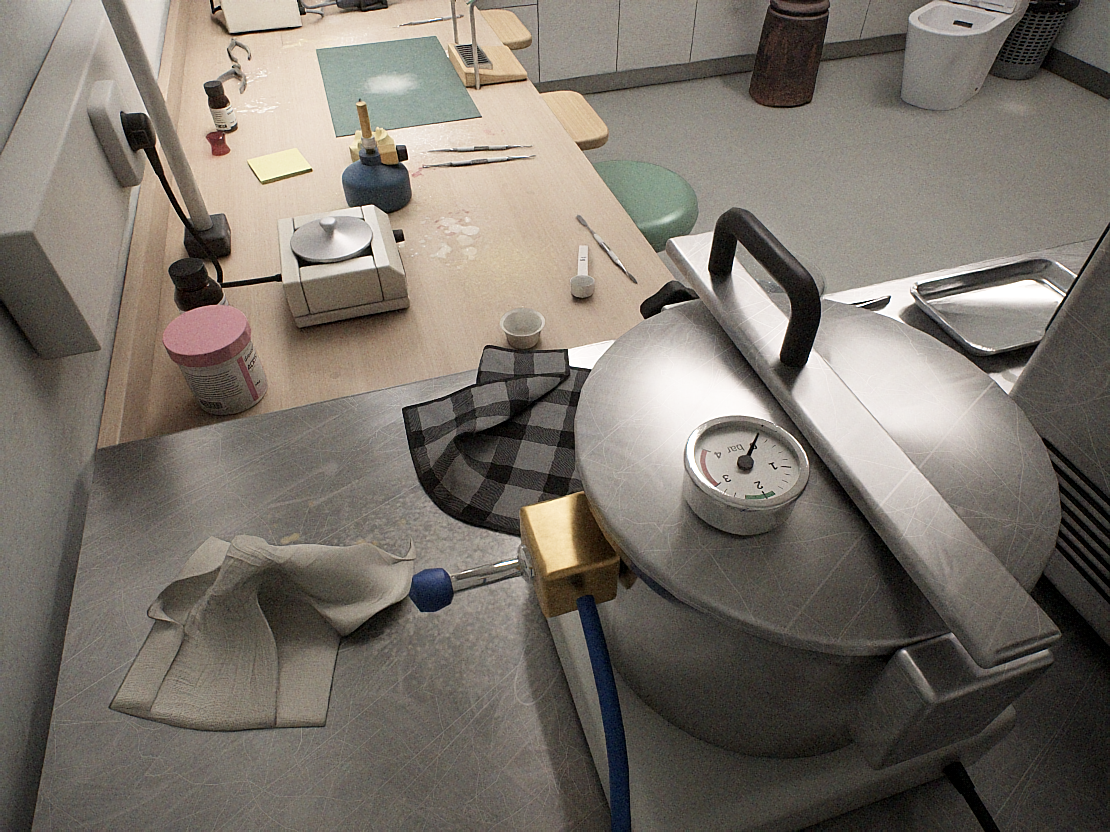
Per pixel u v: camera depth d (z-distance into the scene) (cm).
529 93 128.8
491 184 106.3
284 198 103.9
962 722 26.3
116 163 71.6
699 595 26.1
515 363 66.4
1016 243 241.4
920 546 24.6
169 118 83.1
